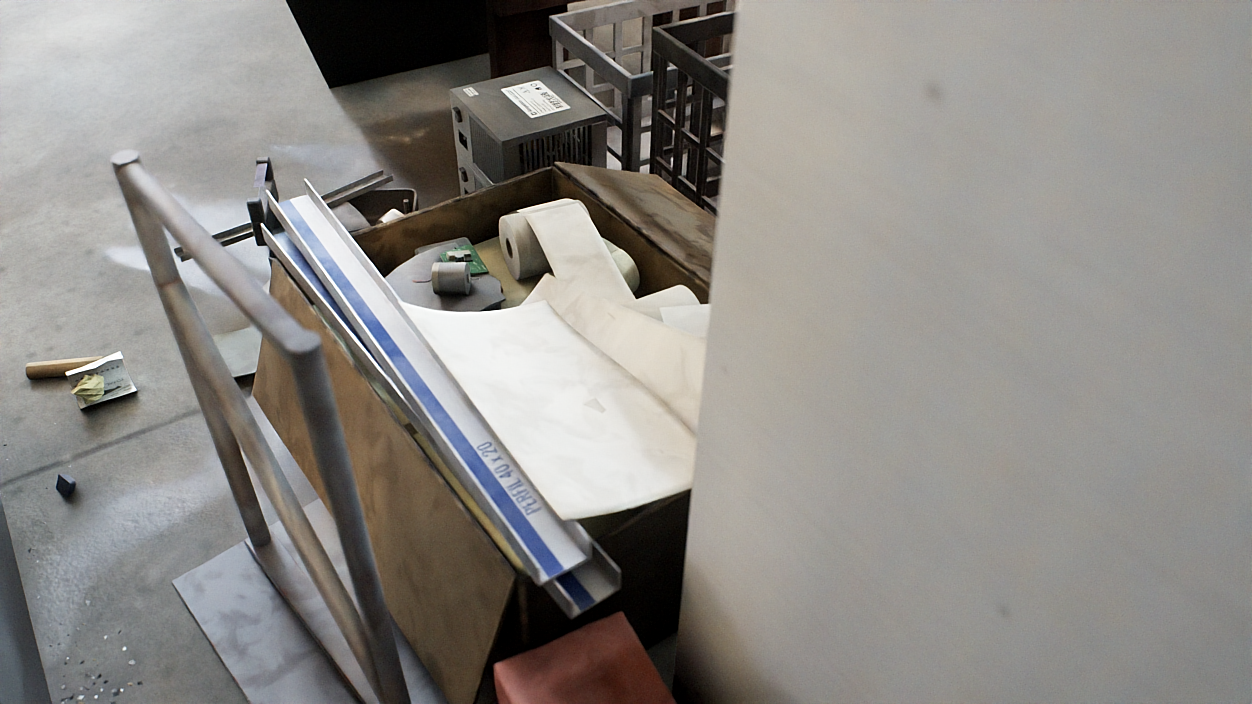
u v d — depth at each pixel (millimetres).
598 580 646
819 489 497
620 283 899
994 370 367
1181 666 340
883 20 350
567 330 857
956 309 372
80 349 1083
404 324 809
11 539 883
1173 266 290
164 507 917
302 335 487
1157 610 341
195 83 1582
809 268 439
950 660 455
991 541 402
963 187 348
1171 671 345
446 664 721
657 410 763
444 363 741
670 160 1291
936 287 377
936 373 394
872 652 510
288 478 949
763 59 414
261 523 851
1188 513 316
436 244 966
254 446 691
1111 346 319
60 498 921
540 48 1396
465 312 847
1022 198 328
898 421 425
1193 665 335
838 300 430
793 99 407
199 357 680
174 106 1521
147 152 1412
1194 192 276
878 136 374
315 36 1488
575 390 775
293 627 818
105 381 1039
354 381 790
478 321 840
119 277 1185
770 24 402
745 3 410
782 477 523
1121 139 289
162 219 574
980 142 334
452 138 1459
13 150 1412
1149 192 288
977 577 417
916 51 343
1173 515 321
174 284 675
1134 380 316
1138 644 354
